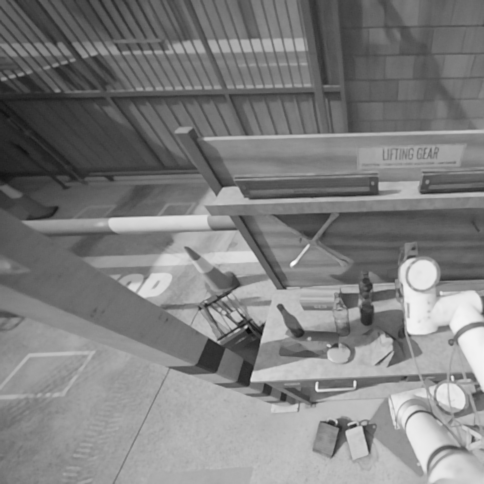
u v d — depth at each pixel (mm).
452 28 2417
